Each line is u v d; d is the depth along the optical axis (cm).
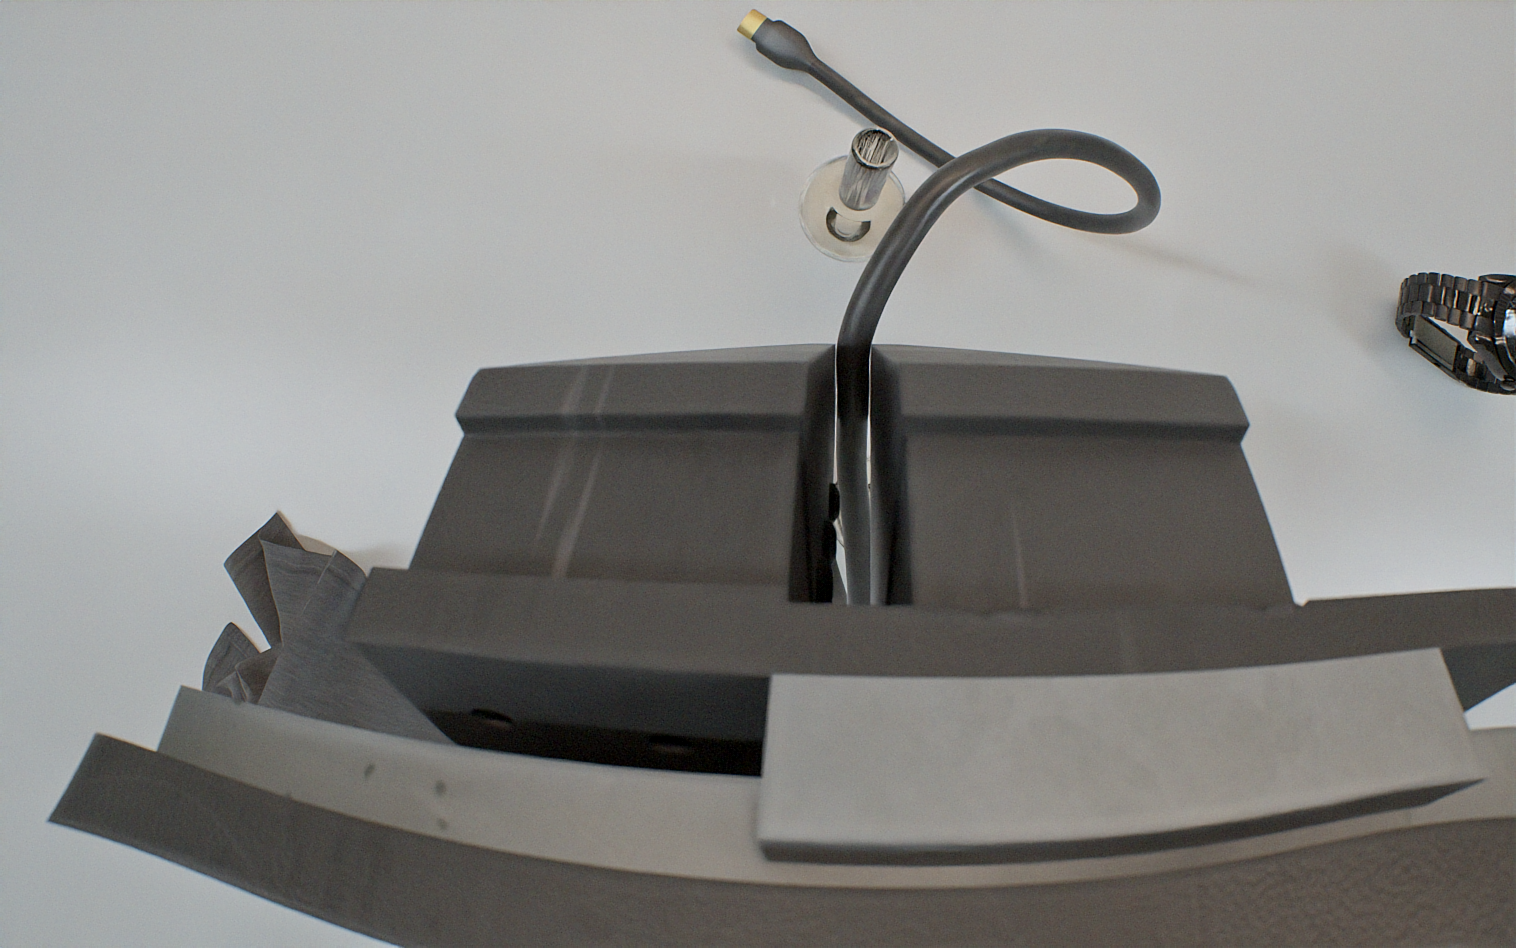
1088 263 23.3
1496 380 22.3
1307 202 23.0
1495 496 23.9
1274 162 22.9
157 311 23.3
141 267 23.1
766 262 23.3
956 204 23.1
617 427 5.1
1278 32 22.4
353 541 24.0
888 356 6.7
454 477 5.0
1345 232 23.1
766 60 22.7
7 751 24.9
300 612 22.8
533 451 5.1
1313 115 22.7
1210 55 22.5
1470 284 19.0
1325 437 23.7
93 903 25.6
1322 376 23.5
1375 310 23.3
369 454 23.7
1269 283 23.3
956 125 22.9
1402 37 22.3
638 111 22.9
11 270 23.0
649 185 23.1
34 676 24.6
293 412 23.6
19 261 23.0
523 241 23.2
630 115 22.9
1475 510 24.0
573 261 23.3
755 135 22.9
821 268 23.3
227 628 24.1
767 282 23.3
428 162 22.9
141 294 23.2
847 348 12.9
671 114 22.9
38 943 25.8
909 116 22.9
